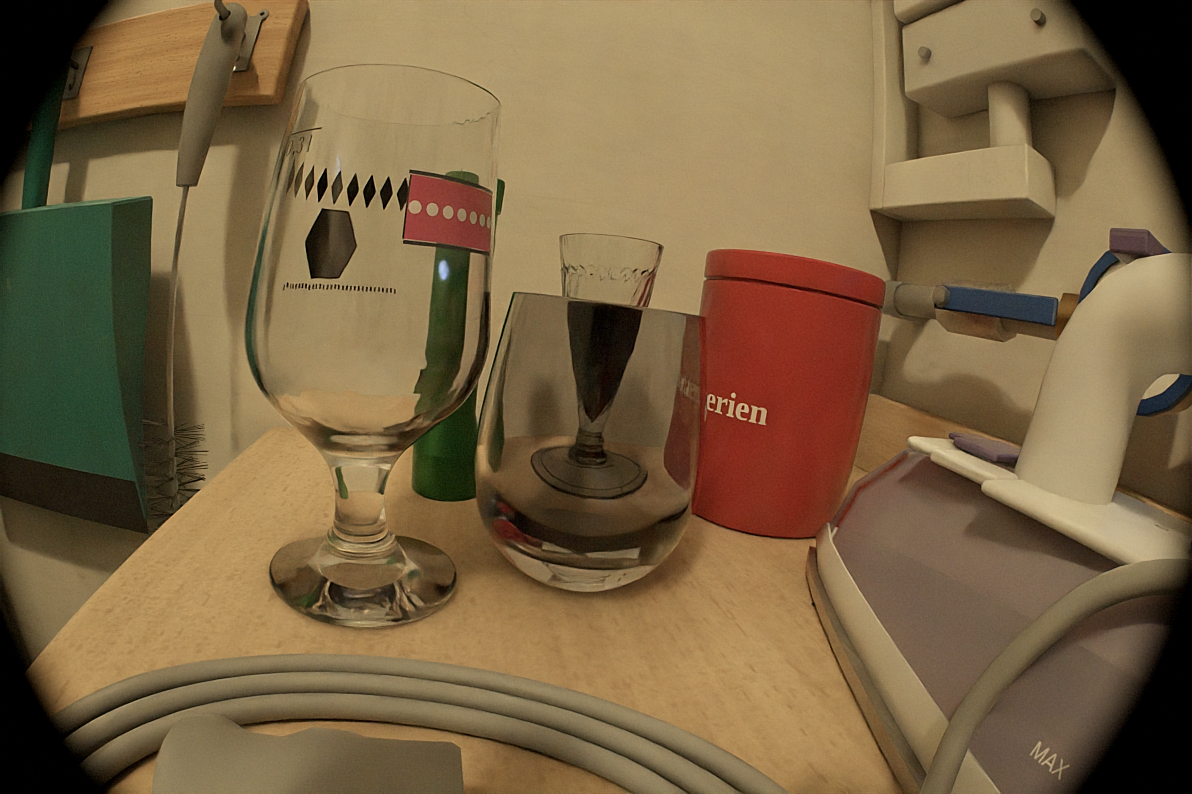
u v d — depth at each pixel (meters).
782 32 0.336
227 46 0.217
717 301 0.267
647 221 0.349
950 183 0.291
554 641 0.160
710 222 0.358
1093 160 0.200
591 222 0.342
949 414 0.338
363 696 0.111
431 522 0.230
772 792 0.095
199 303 0.296
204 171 0.277
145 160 0.262
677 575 0.213
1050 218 0.242
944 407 0.343
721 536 0.256
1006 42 0.208
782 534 0.257
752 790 0.098
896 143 0.356
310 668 0.118
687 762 0.105
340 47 0.280
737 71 0.337
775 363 0.245
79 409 0.238
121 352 0.240
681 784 0.101
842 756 0.112
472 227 0.141
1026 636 0.072
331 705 0.106
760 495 0.256
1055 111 0.221
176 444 0.310
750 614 0.186
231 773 0.052
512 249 0.336
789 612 0.189
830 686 0.143
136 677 0.087
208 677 0.101
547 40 0.308
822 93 0.353
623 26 0.315
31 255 0.194
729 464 0.262
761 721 0.128
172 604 0.128
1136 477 0.180
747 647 0.165
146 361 0.294
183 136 0.222
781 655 0.161
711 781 0.099
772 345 0.245
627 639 0.165
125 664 0.096
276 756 0.058
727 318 0.260
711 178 0.351
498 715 0.115
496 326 0.344
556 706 0.125
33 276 0.199
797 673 0.150
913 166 0.325
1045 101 0.227
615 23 0.313
